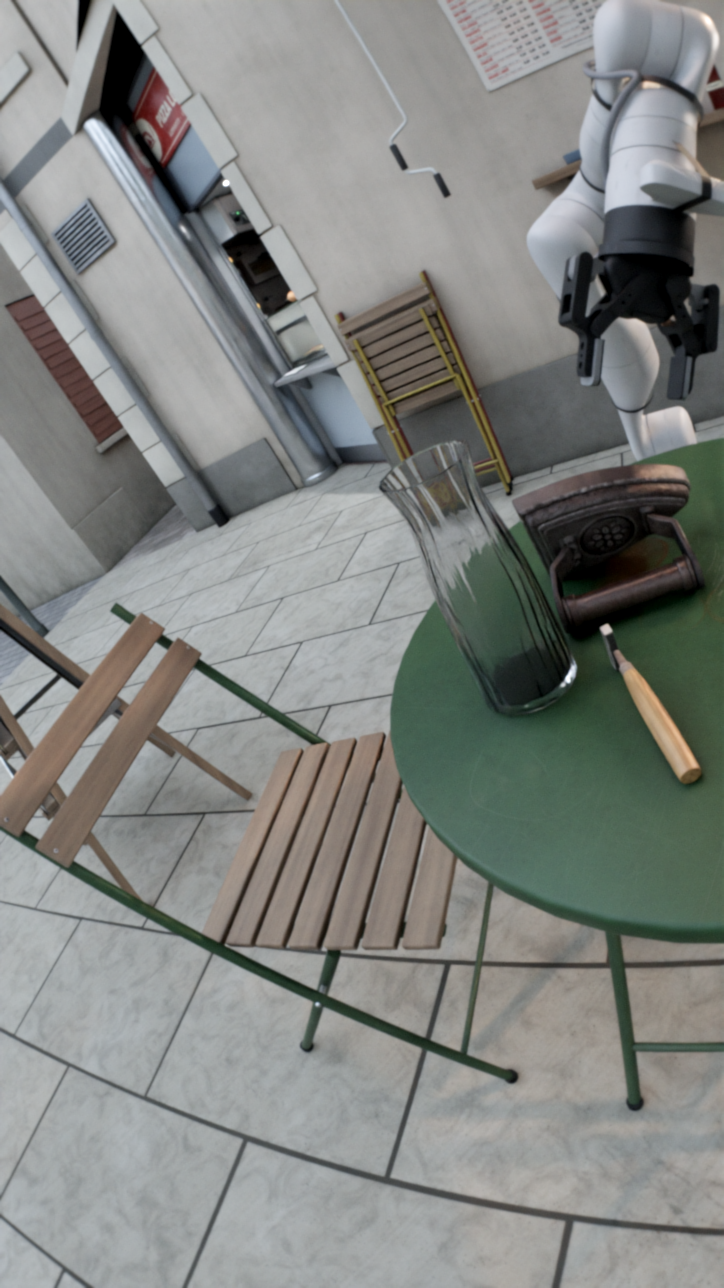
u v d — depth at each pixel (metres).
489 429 2.426
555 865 0.375
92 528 5.419
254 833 0.943
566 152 1.796
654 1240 0.607
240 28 1.736
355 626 2.346
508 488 2.554
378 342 2.377
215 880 1.624
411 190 2.036
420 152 1.932
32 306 5.158
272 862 0.873
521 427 2.533
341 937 0.714
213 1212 0.896
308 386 3.858
